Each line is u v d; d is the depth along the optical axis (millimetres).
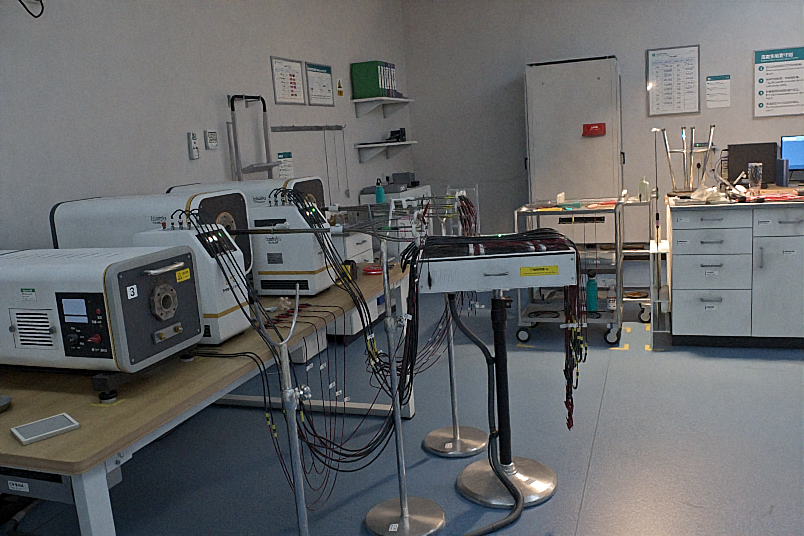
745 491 2575
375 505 2689
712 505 2500
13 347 1851
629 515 2482
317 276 2798
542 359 4258
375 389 3958
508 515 2519
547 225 6665
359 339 4993
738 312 4092
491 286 2221
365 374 4228
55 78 3102
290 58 5134
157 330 1849
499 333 2647
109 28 3416
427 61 7432
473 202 7553
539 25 6980
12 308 1842
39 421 1630
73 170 3199
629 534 2365
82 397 1813
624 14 6697
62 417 1648
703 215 4058
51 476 1745
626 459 2902
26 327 1822
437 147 7573
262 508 2727
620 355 4220
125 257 1825
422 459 3048
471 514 2573
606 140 6338
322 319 2468
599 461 2904
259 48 4730
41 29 3029
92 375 1843
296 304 1826
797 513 2402
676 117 6714
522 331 4610
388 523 2502
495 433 2719
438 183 7645
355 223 5003
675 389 3617
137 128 3603
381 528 2474
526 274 2205
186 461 3197
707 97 6586
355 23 6259
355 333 4806
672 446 2984
